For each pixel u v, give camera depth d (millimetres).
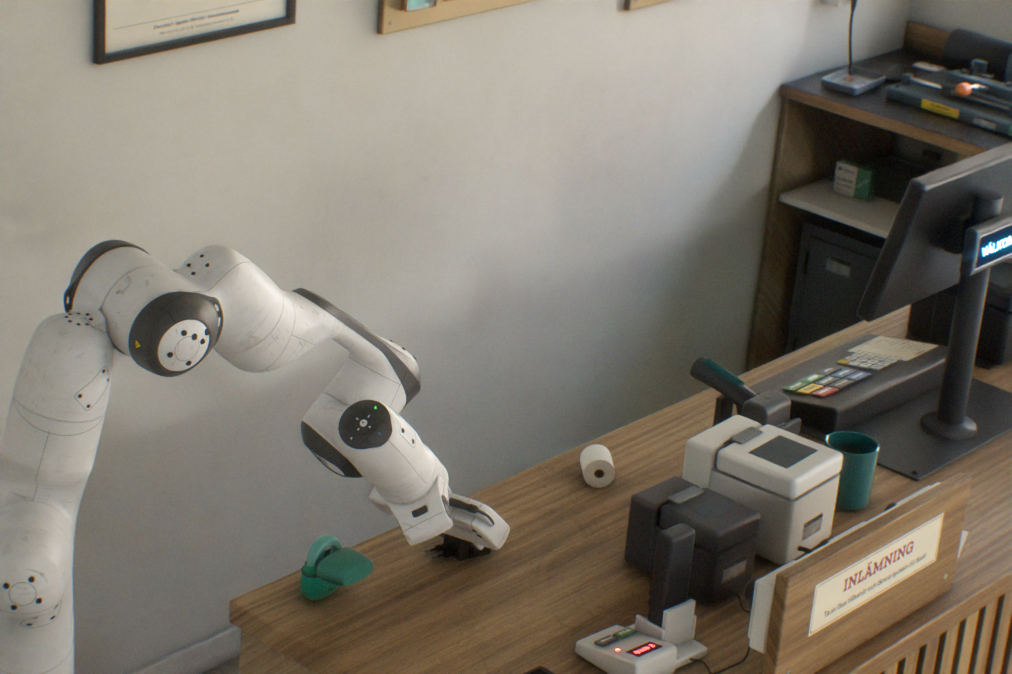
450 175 4592
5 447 2680
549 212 4881
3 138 3708
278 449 4469
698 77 5135
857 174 5505
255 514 4481
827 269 5550
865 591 2942
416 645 2901
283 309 2777
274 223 4252
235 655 4557
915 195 3341
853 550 2879
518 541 3173
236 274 2711
